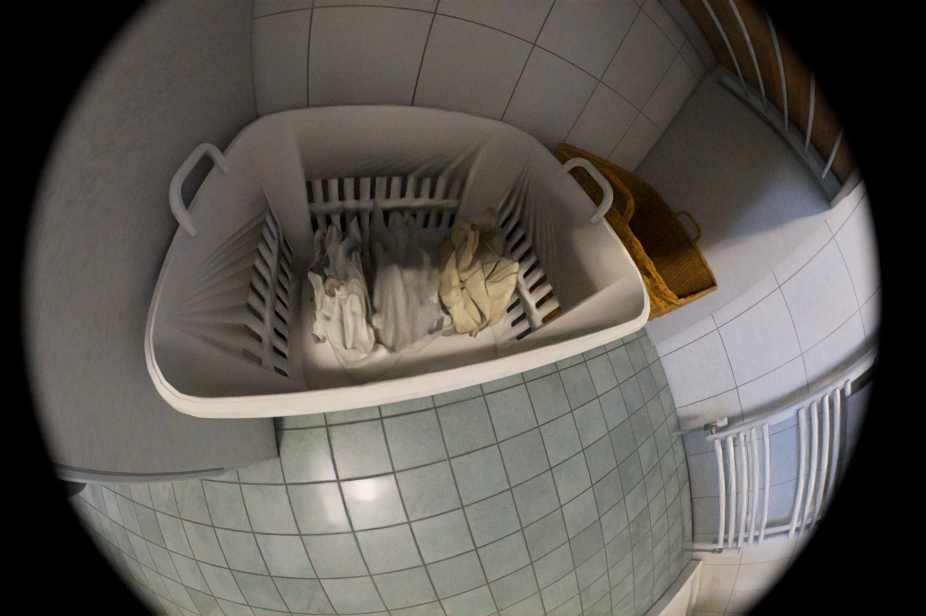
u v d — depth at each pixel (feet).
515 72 1.120
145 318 0.312
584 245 1.023
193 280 0.458
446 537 1.018
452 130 1.198
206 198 0.500
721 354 1.410
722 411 1.305
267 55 0.617
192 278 0.453
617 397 1.767
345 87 1.004
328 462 1.091
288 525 0.813
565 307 1.157
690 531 1.089
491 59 1.025
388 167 1.296
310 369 1.302
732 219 1.148
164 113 0.225
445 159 1.354
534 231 1.314
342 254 1.187
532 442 1.434
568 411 1.603
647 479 1.418
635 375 1.939
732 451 0.942
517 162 1.351
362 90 1.058
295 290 1.392
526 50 0.968
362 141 1.108
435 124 1.143
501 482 1.262
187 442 0.375
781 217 0.629
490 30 0.837
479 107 1.346
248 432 0.786
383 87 1.081
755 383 0.986
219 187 0.568
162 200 0.352
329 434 1.172
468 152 1.348
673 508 1.267
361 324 1.040
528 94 1.282
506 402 1.536
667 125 1.473
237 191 0.700
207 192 0.500
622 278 0.860
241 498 0.785
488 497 1.198
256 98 0.814
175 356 0.336
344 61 0.853
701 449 1.441
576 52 0.952
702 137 1.165
